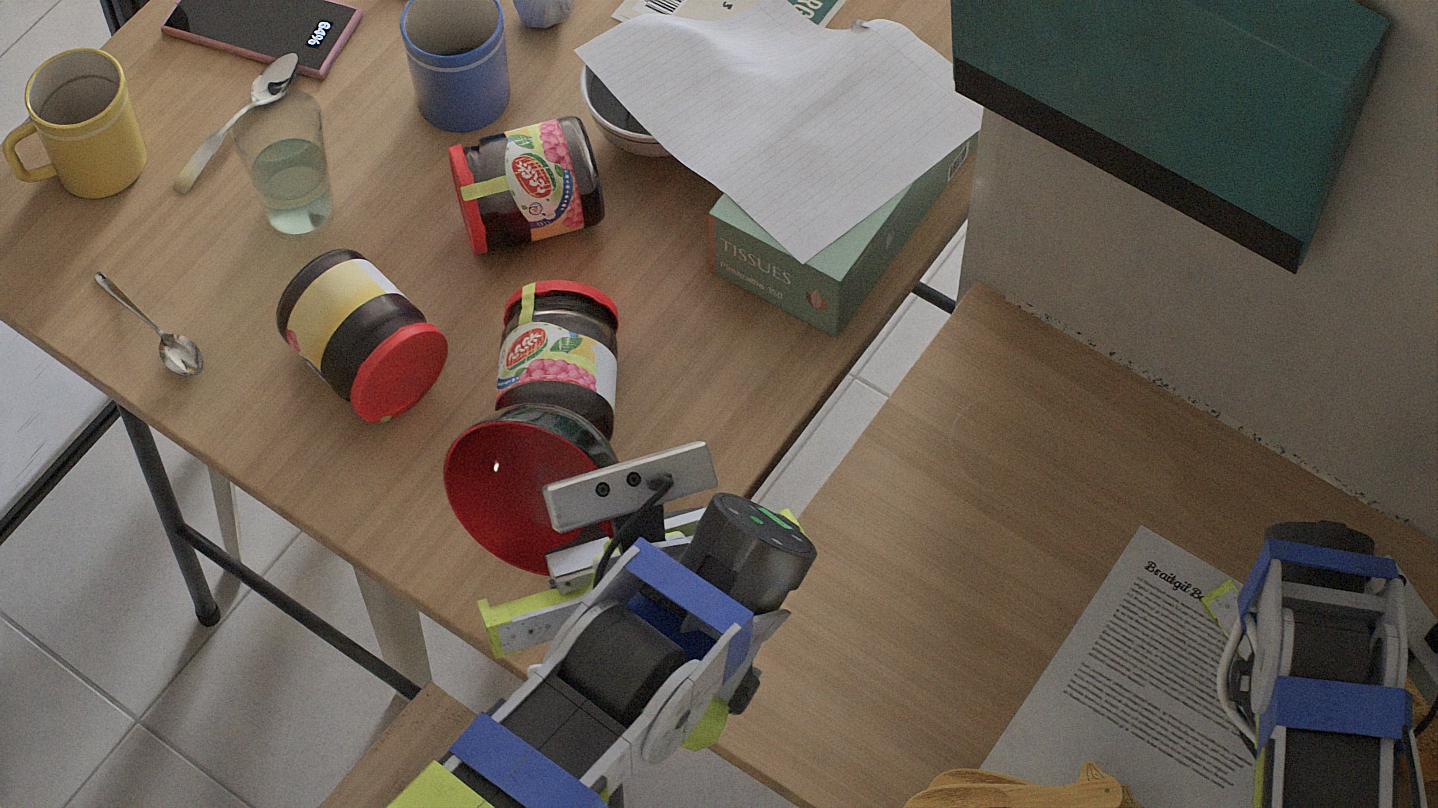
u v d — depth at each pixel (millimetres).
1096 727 1344
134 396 1617
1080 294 1461
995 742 1340
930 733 1344
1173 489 1433
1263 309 1350
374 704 2285
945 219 1698
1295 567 1141
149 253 1686
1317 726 1036
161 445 2453
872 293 1661
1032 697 1355
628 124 1742
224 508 2233
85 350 1639
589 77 1711
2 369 2236
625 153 1733
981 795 1311
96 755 2252
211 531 2394
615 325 1613
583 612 1061
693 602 1062
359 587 2138
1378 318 1287
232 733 2267
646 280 1669
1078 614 1386
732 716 1351
